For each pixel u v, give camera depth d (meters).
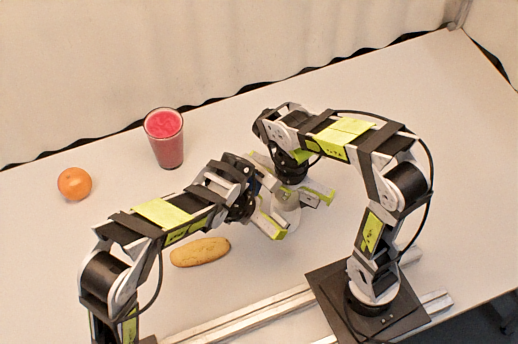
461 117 1.499
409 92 1.543
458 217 1.344
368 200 1.368
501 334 1.913
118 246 1.306
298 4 1.377
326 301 1.189
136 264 0.777
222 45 1.381
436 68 1.588
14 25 1.130
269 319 1.188
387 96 1.536
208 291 1.249
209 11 1.292
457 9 1.649
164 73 1.392
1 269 1.277
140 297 1.242
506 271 1.273
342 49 1.588
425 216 0.930
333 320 1.167
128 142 1.458
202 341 1.151
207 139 1.463
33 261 1.287
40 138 1.402
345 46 1.577
